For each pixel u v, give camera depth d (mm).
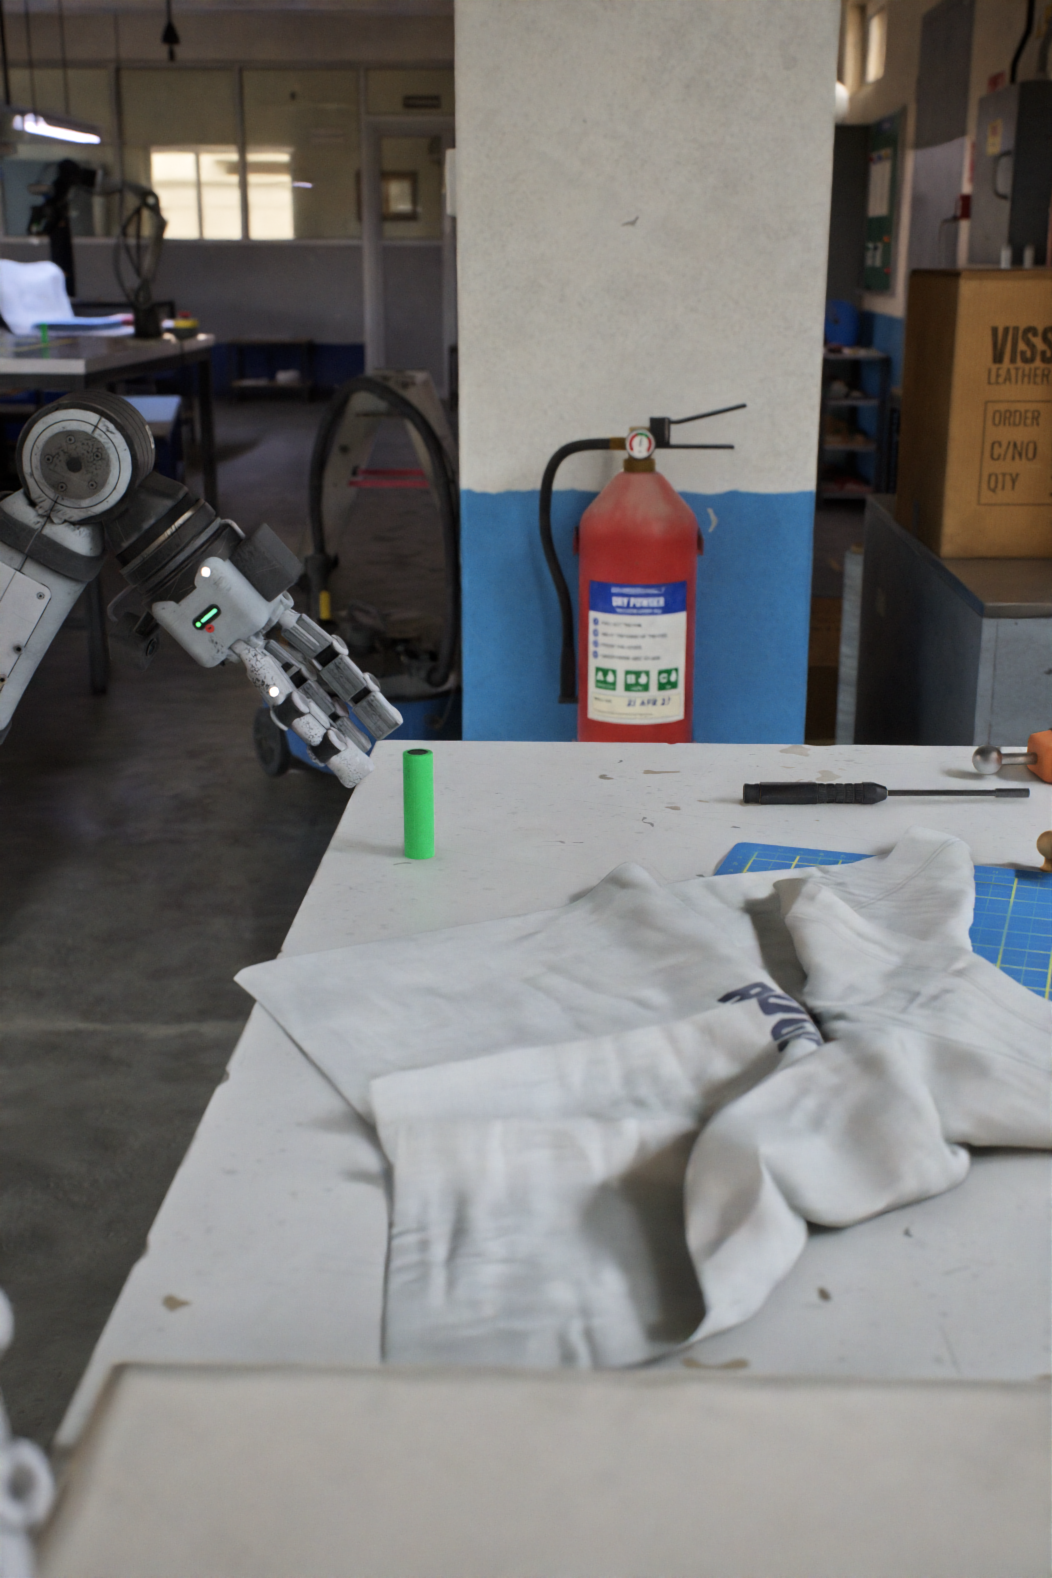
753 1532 479
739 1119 687
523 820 1172
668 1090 788
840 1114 709
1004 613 2377
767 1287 626
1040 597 2410
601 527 2394
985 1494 494
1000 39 6273
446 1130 714
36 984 3094
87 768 4377
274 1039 847
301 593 6602
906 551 2974
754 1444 513
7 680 1040
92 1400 535
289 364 15033
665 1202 699
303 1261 662
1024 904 1015
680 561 2406
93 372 4942
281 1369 547
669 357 2483
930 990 858
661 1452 510
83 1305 2158
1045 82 5374
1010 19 6125
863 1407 530
